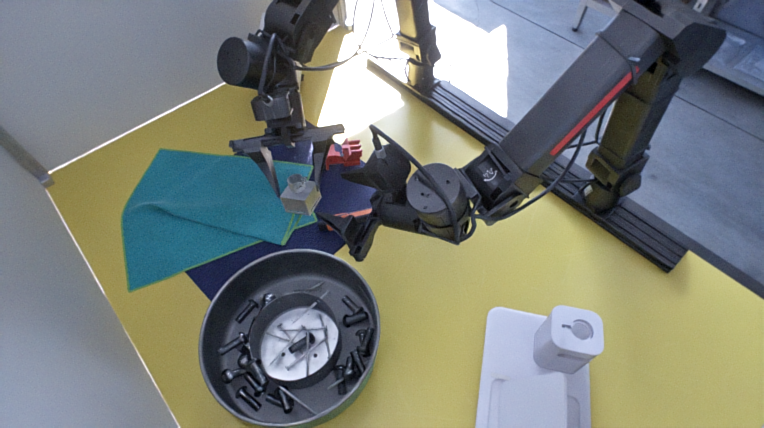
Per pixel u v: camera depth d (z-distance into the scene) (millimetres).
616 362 662
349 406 633
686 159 1908
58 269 611
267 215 819
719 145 1951
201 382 656
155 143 943
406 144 927
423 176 487
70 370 435
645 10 426
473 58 2340
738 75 2038
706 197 1789
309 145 926
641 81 529
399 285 741
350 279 694
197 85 1008
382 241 791
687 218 1732
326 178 874
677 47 425
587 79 461
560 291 729
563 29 2476
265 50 587
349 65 1084
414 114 979
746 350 668
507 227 803
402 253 776
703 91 2156
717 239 1675
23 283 474
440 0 2672
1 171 683
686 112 2074
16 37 728
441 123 961
